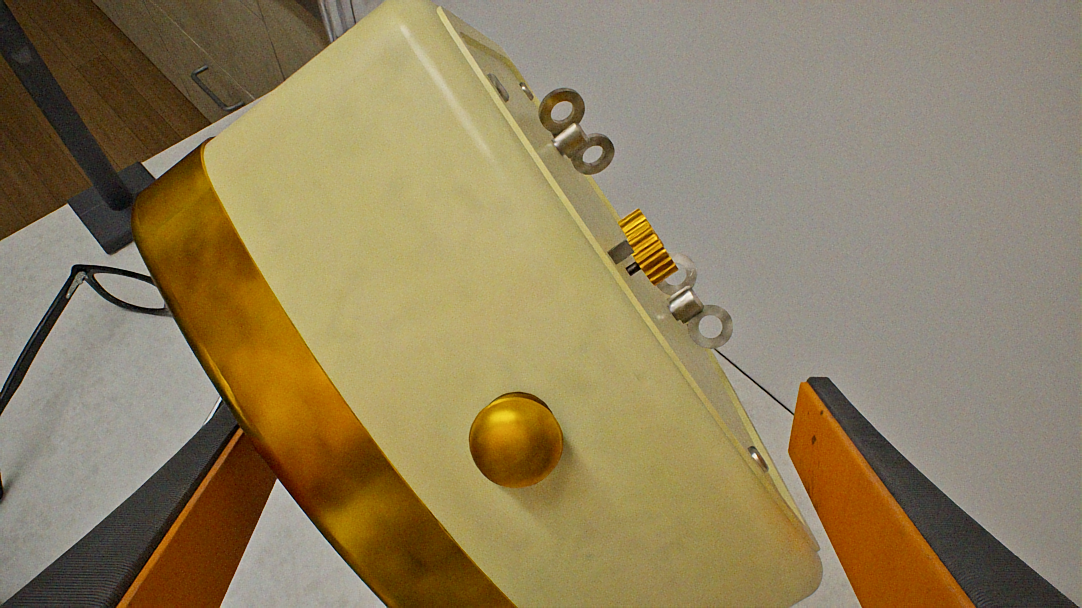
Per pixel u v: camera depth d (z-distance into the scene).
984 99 0.288
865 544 0.100
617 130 0.473
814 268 0.412
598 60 0.447
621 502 0.097
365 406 0.095
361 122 0.094
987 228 0.319
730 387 0.172
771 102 0.367
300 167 0.096
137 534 0.083
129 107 1.937
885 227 0.359
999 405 0.370
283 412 0.096
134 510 0.087
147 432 0.505
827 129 0.351
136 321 0.550
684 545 0.101
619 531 0.099
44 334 0.506
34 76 0.486
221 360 0.097
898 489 0.095
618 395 0.093
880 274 0.378
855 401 0.451
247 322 0.096
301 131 0.096
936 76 0.297
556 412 0.094
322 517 0.098
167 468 0.095
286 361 0.096
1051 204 0.292
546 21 0.462
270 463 0.098
